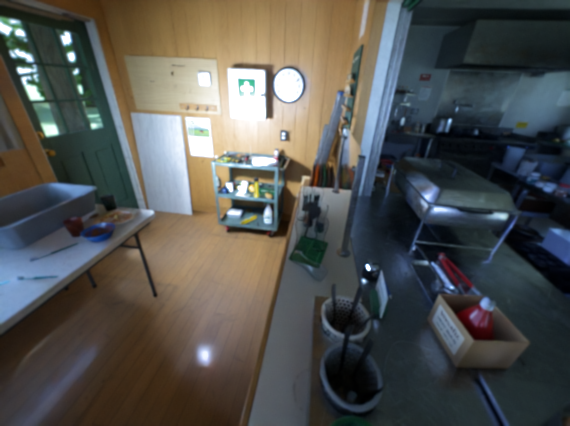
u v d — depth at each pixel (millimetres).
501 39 3058
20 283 967
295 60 2139
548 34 2975
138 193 2883
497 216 923
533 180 1981
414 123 4504
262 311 1735
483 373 553
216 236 2561
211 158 2698
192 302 1777
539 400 508
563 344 649
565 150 3664
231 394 1260
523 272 913
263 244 2471
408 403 506
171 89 2388
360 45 1411
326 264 901
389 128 4295
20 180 1688
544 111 4133
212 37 2145
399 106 4406
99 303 1731
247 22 2057
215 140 2592
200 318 1659
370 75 1200
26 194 1415
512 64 3159
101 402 1203
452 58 3507
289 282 809
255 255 2305
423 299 769
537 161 2081
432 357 600
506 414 483
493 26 3011
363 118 1297
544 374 576
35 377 1289
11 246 1132
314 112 2320
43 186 1503
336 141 2419
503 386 530
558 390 528
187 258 2219
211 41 2161
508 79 3995
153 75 2350
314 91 2234
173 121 2536
